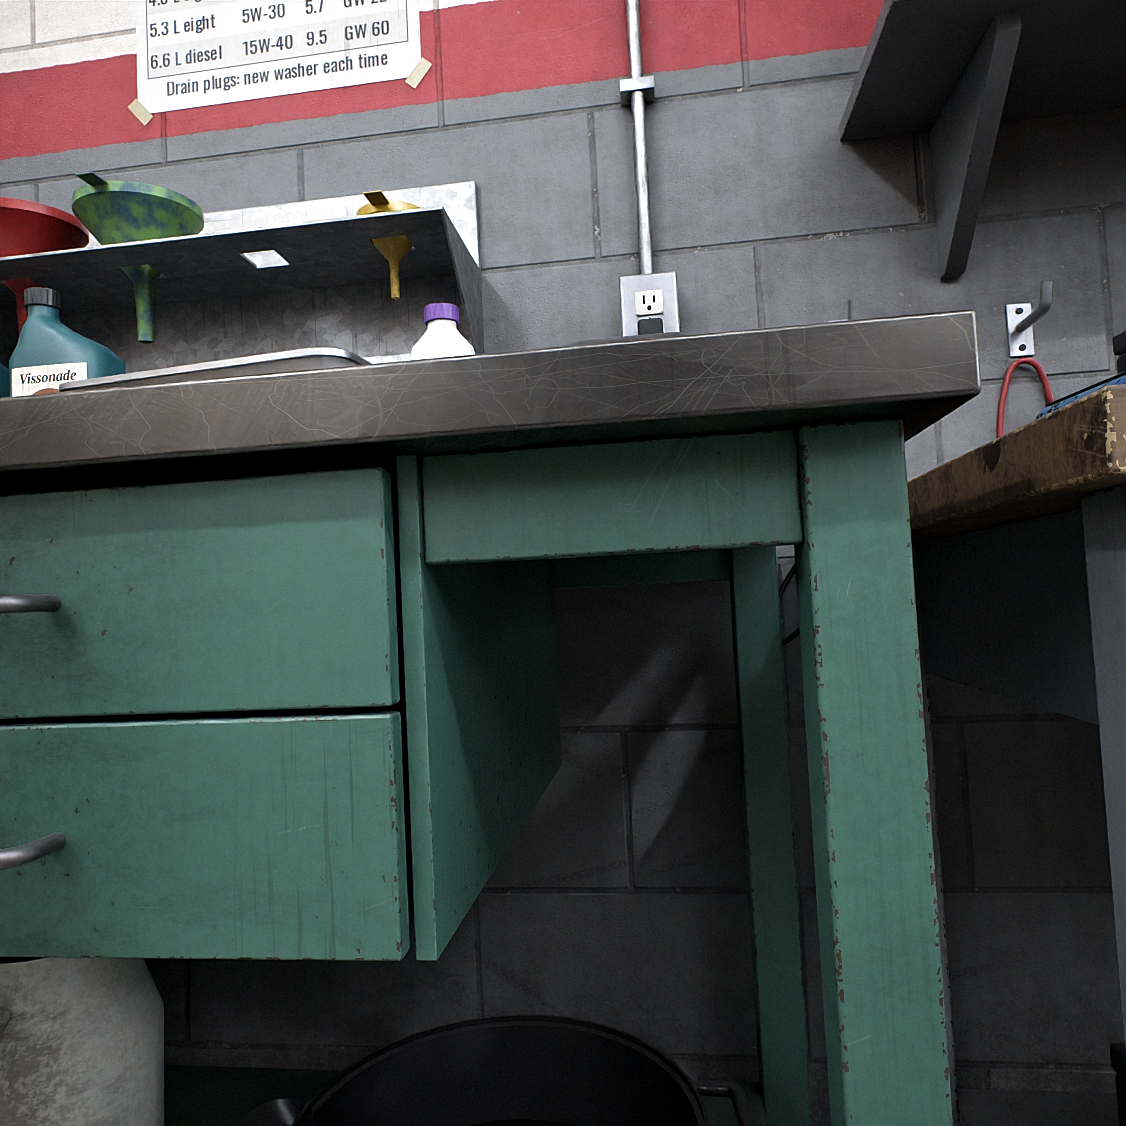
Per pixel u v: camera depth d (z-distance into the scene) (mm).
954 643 785
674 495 433
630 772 1047
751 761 906
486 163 1107
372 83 1135
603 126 1087
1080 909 968
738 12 1069
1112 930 962
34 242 1031
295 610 437
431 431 406
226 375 490
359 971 1084
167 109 1175
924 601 871
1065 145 1006
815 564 412
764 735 905
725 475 429
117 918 443
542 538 441
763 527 426
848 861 404
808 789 1016
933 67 901
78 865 448
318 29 1148
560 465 442
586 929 1046
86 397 432
